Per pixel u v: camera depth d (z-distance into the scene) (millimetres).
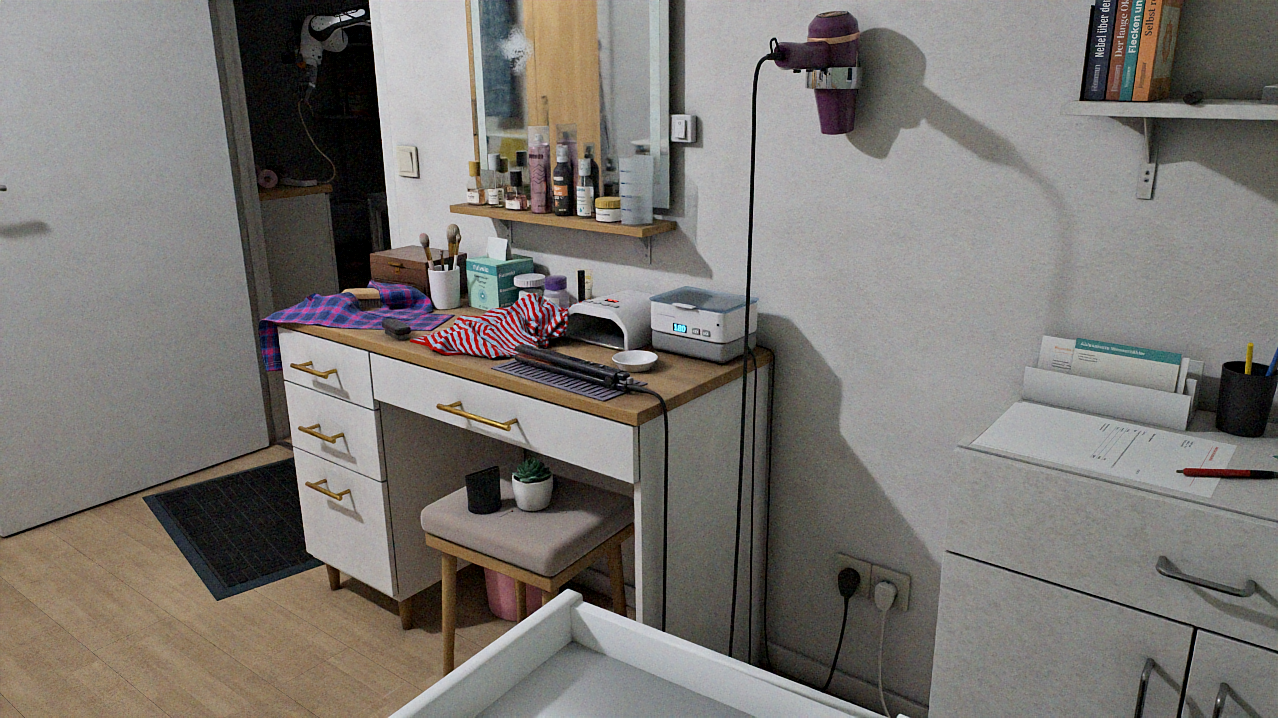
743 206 1913
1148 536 1199
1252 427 1355
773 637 2138
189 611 2393
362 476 2178
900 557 1883
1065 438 1360
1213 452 1307
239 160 3167
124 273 2905
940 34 1590
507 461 2453
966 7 1554
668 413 1682
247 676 2136
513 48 2158
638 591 1723
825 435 1923
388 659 2192
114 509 2950
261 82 6226
